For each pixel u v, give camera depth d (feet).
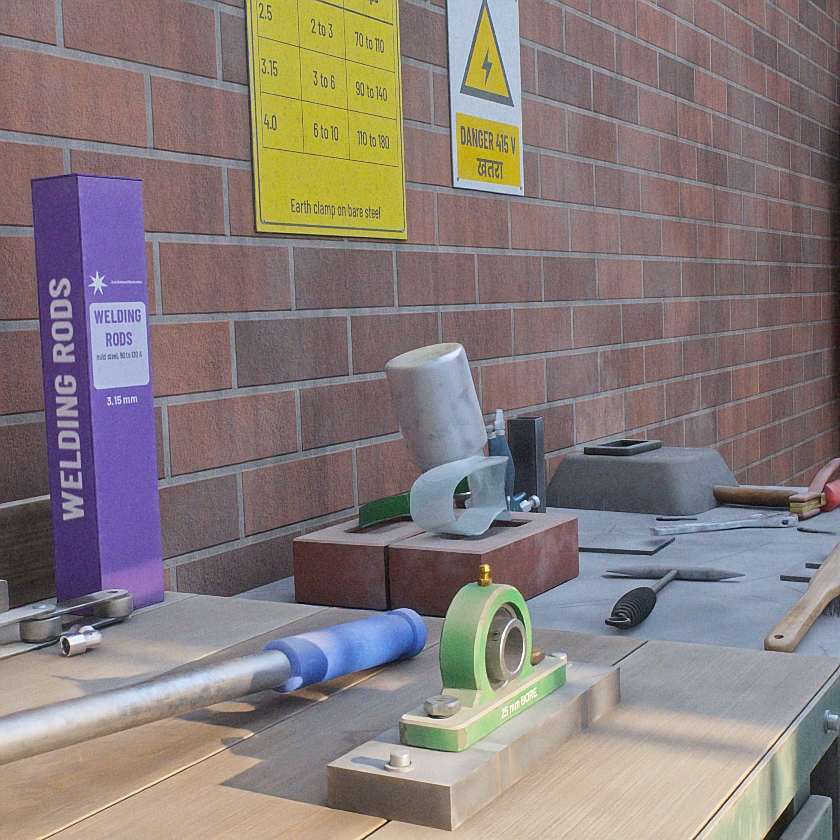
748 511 6.087
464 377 4.927
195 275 4.579
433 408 4.883
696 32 9.403
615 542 5.327
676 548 5.253
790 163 11.791
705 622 4.040
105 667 3.036
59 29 4.001
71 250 3.458
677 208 9.074
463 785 2.045
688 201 9.282
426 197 5.999
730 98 10.150
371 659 2.838
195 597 3.757
